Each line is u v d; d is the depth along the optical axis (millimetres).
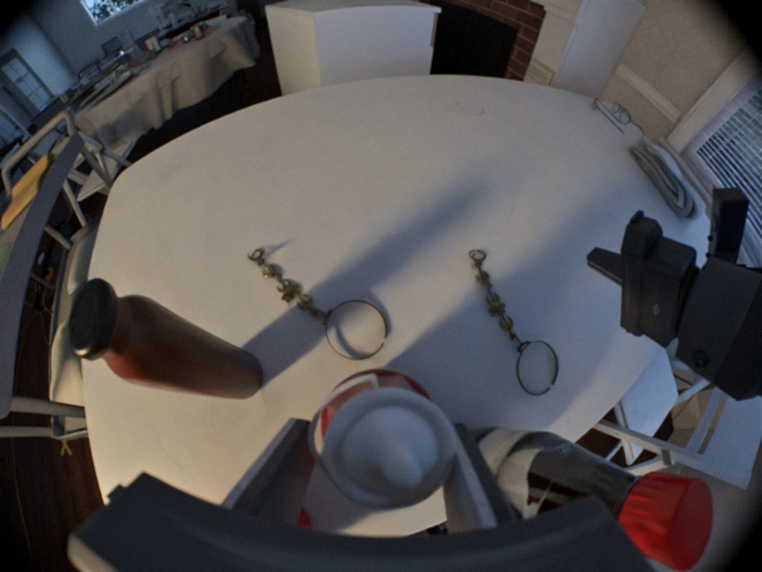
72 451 677
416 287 299
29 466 539
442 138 404
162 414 234
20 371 786
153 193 367
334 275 304
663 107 509
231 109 1711
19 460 529
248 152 392
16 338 169
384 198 347
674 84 407
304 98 461
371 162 375
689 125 433
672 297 113
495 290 299
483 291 298
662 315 130
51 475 568
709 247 112
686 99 393
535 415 243
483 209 344
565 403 245
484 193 356
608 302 294
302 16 518
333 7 493
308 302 291
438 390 257
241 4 2564
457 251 318
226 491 207
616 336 274
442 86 492
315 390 256
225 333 276
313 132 407
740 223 70
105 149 750
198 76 1001
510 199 355
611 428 499
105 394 232
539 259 316
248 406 247
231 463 221
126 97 779
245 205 345
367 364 267
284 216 336
